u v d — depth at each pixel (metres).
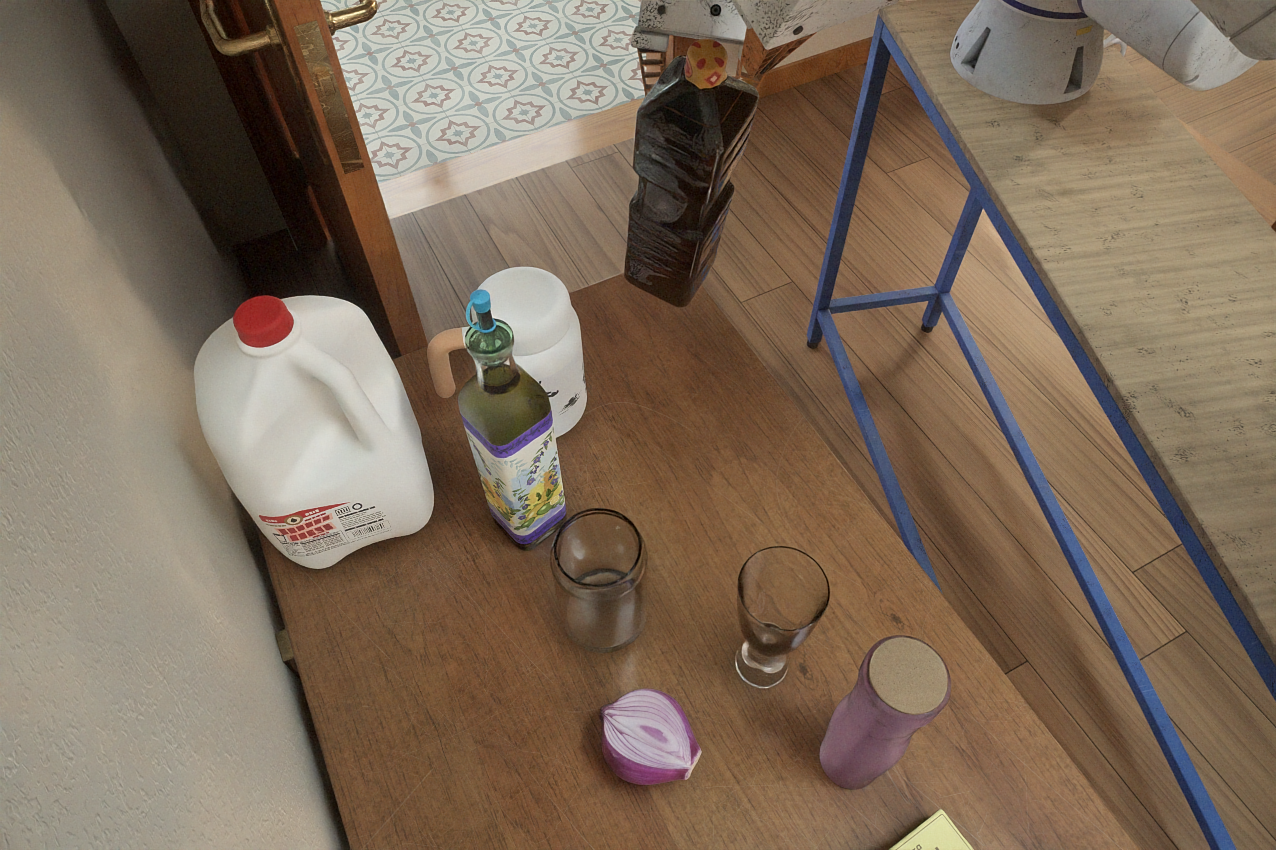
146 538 0.557
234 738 0.562
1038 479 1.600
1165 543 1.666
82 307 0.632
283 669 0.776
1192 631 1.563
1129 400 0.887
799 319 2.012
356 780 0.695
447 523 0.830
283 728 0.692
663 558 0.805
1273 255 1.005
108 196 0.888
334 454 0.713
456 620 0.773
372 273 1.064
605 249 2.155
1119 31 1.003
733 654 0.751
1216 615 1.580
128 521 0.537
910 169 2.316
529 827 0.673
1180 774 1.303
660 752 0.662
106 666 0.419
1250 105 2.459
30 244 0.574
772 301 2.046
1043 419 1.838
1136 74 1.215
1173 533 1.678
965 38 1.202
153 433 0.679
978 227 2.183
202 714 0.522
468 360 0.946
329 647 0.760
